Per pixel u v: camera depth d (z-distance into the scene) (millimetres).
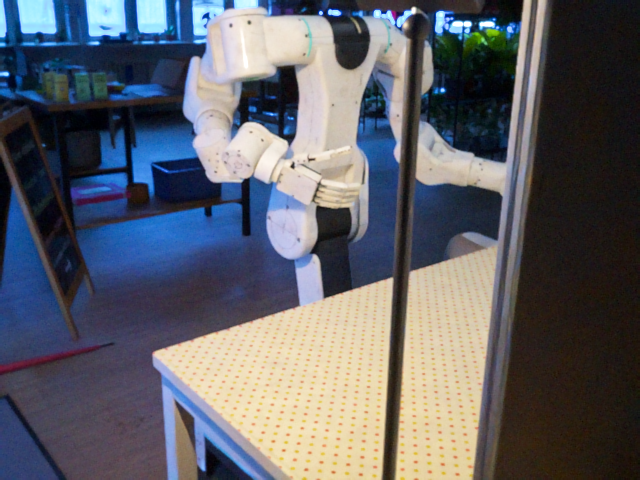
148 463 2103
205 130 1473
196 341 1271
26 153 2834
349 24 1483
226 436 1067
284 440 985
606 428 737
